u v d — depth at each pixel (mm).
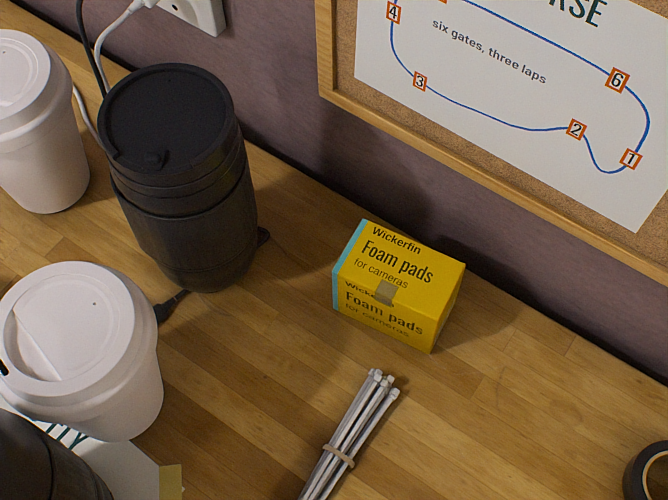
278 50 547
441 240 610
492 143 466
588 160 428
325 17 465
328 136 594
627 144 402
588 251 507
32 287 439
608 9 347
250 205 512
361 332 561
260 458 519
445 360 551
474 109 453
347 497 507
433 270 517
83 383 412
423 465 516
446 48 428
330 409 534
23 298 436
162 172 431
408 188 581
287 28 521
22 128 505
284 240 597
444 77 447
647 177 411
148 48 662
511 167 473
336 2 455
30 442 386
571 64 384
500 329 561
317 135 603
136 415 485
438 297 508
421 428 528
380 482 511
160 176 432
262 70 579
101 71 524
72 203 608
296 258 590
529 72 405
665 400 536
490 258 586
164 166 433
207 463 517
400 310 515
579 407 534
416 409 534
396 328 542
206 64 623
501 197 519
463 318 566
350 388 541
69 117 545
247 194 499
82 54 687
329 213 608
